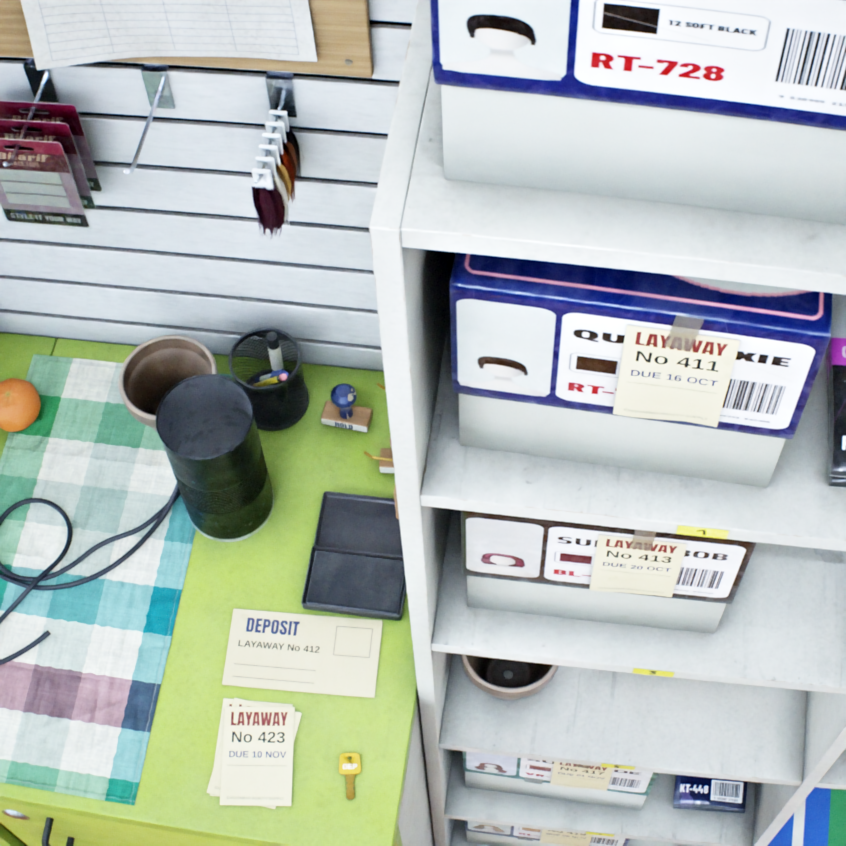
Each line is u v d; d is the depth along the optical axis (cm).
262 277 161.5
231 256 158.8
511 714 170.9
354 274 158.7
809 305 94.0
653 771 168.3
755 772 166.3
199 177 147.1
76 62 129.1
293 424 171.4
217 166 145.2
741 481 112.2
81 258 163.0
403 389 99.1
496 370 103.6
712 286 94.9
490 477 113.6
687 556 125.0
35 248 162.4
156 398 170.9
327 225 152.5
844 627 140.2
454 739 169.6
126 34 126.8
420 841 187.3
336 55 127.2
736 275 82.8
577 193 84.6
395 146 86.7
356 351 172.4
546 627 141.3
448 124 81.0
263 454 158.3
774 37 70.6
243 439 147.9
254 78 132.9
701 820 197.2
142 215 154.2
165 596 161.0
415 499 113.4
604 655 139.6
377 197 84.8
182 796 149.5
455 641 140.8
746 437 106.4
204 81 134.1
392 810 148.4
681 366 98.7
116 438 171.2
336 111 135.5
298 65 129.0
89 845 171.1
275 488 167.5
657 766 167.1
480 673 170.7
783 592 142.3
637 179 82.6
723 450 108.6
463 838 230.6
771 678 137.9
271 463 169.2
